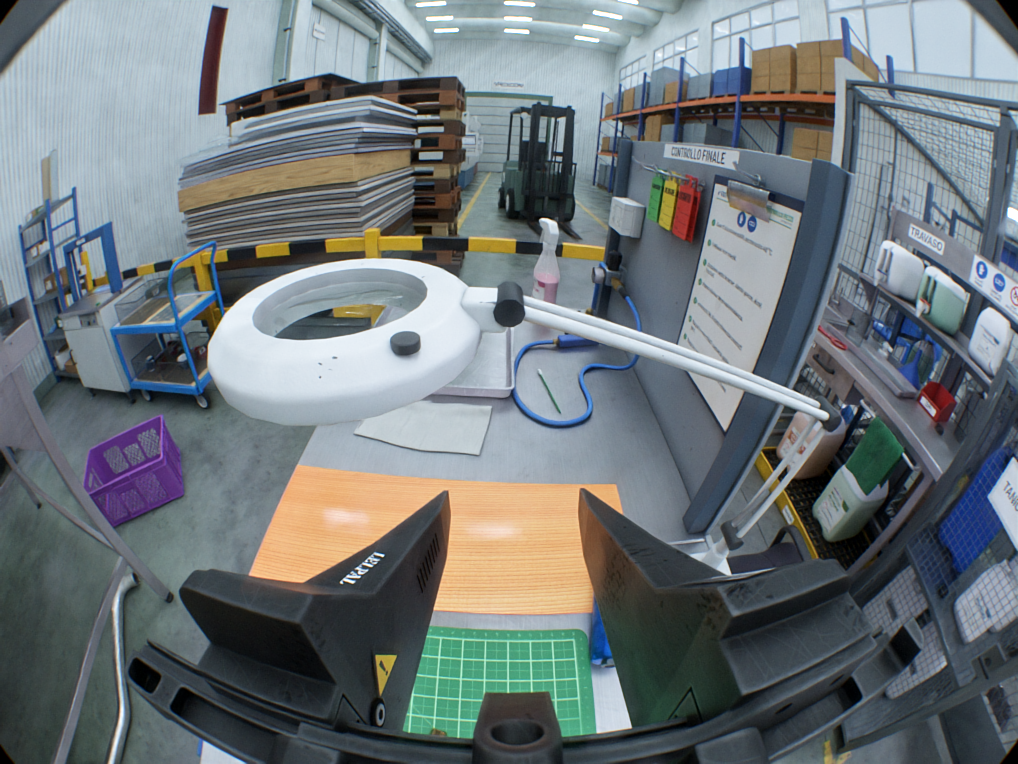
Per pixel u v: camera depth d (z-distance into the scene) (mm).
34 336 408
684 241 626
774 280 365
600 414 749
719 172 479
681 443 630
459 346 219
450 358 212
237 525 1352
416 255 4045
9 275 952
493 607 419
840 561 1183
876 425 923
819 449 1481
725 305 478
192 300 1824
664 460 649
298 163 1760
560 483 599
